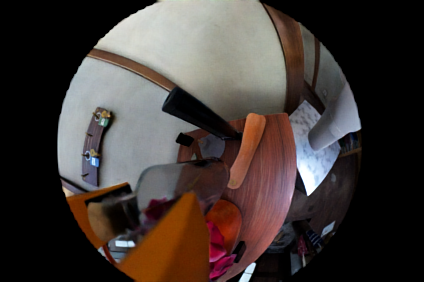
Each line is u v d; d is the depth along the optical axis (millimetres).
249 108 403
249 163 135
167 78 244
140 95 175
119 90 92
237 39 62
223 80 261
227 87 296
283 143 105
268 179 109
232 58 147
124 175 137
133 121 173
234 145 175
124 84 100
